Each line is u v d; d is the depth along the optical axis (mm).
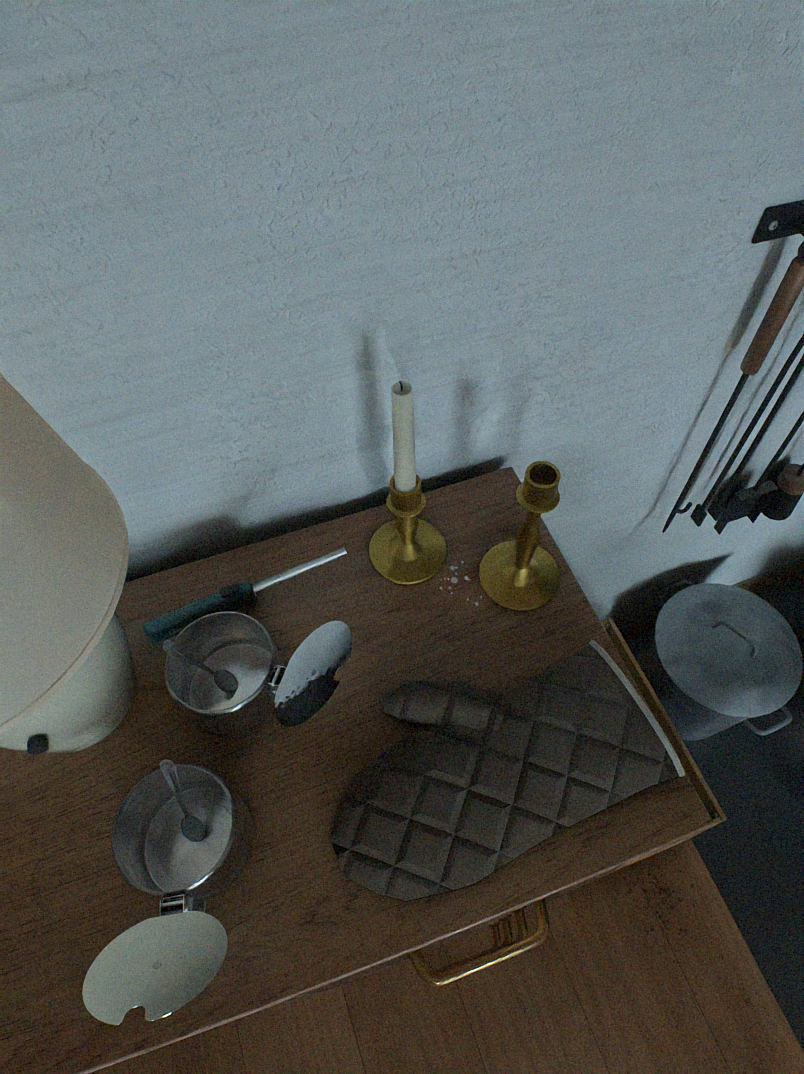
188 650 633
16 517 364
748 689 1137
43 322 479
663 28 455
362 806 563
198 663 612
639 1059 1077
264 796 590
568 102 479
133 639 679
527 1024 1112
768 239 653
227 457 654
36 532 379
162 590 710
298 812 582
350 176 471
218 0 362
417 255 542
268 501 728
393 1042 1104
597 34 445
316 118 431
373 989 1149
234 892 548
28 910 542
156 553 734
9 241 426
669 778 576
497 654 658
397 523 677
